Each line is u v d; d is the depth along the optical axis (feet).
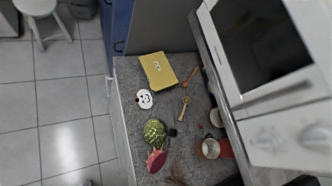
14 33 4.728
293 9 0.922
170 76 2.637
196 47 3.180
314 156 0.932
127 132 2.371
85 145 4.726
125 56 2.735
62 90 4.985
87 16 5.766
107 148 4.884
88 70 5.426
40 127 4.517
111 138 5.004
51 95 4.848
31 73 4.861
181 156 2.510
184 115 2.744
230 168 2.710
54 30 5.480
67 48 5.431
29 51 5.031
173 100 2.765
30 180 4.107
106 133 5.003
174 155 2.481
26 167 4.160
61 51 5.339
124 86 2.568
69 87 5.075
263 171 1.428
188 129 2.687
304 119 0.951
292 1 0.921
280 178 1.462
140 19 2.076
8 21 4.378
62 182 4.296
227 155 2.482
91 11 5.650
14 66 4.776
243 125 1.361
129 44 2.525
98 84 5.388
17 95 4.578
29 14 3.973
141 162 2.302
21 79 4.730
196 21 1.746
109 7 3.514
